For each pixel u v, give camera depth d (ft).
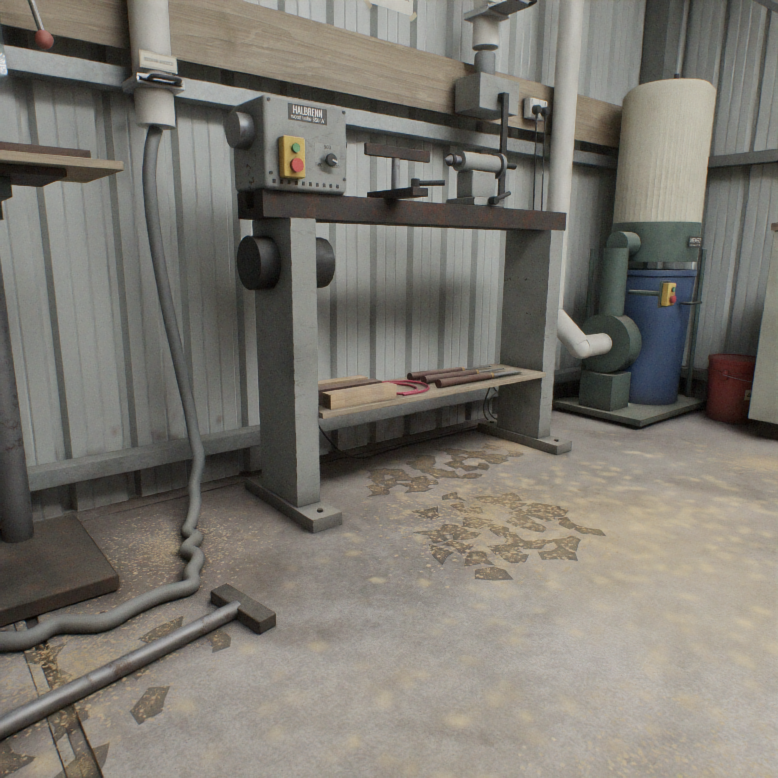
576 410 9.765
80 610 4.393
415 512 6.096
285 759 3.112
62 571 4.639
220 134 6.302
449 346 8.910
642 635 4.147
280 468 6.029
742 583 4.813
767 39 9.540
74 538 5.174
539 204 9.618
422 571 4.951
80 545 5.051
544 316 7.764
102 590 4.559
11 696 3.540
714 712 3.452
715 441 8.492
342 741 3.229
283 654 3.926
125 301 6.013
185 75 5.989
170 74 5.315
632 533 5.666
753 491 6.697
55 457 5.856
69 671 3.754
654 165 9.101
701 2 10.147
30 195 5.429
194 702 3.502
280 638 4.089
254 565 5.042
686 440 8.530
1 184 4.013
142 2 5.064
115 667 3.635
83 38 5.169
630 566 5.065
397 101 7.273
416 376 7.251
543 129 8.966
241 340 6.892
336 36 6.630
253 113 5.154
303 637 4.101
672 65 10.491
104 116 5.675
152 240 5.530
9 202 5.270
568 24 8.438
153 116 5.253
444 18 7.833
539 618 4.333
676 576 4.912
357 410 6.029
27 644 3.920
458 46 8.055
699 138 8.979
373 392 6.191
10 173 3.875
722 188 10.261
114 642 4.025
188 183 6.185
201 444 6.036
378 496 6.492
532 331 7.942
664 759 3.127
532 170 9.452
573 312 10.671
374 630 4.182
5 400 4.857
